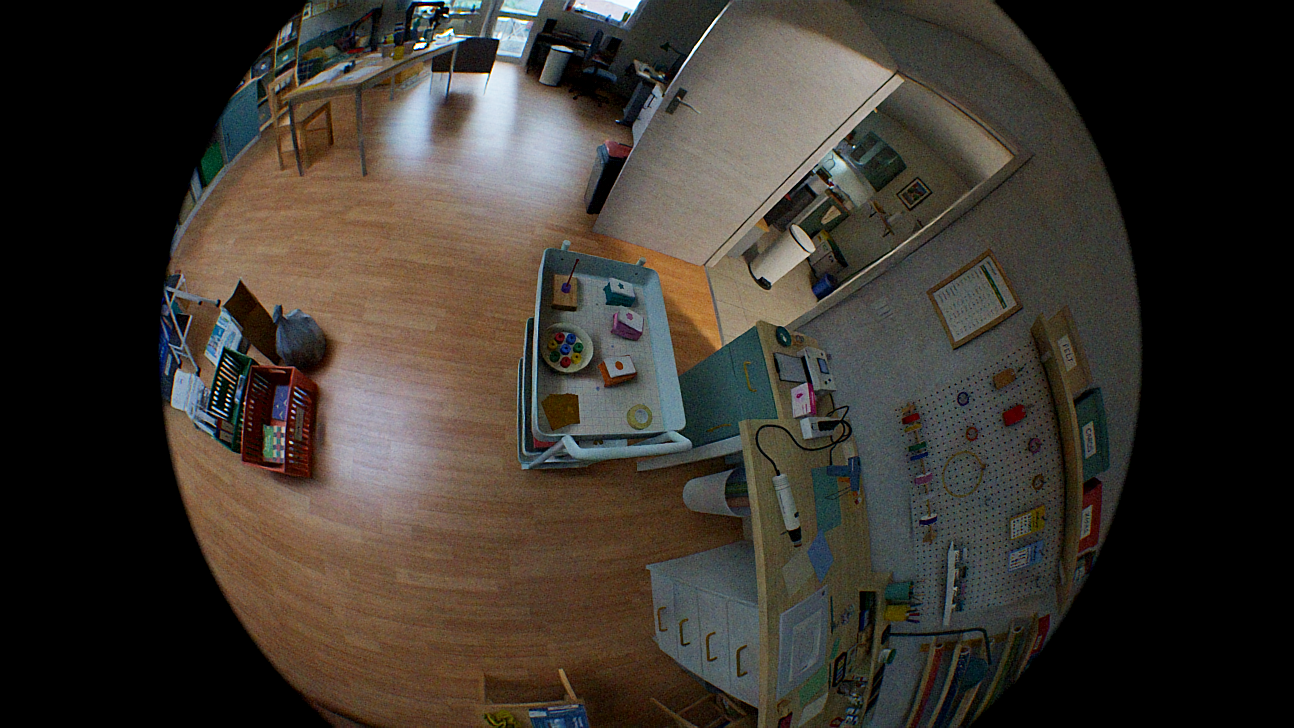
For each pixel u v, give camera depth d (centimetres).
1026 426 34.4
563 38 235.7
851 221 328.0
